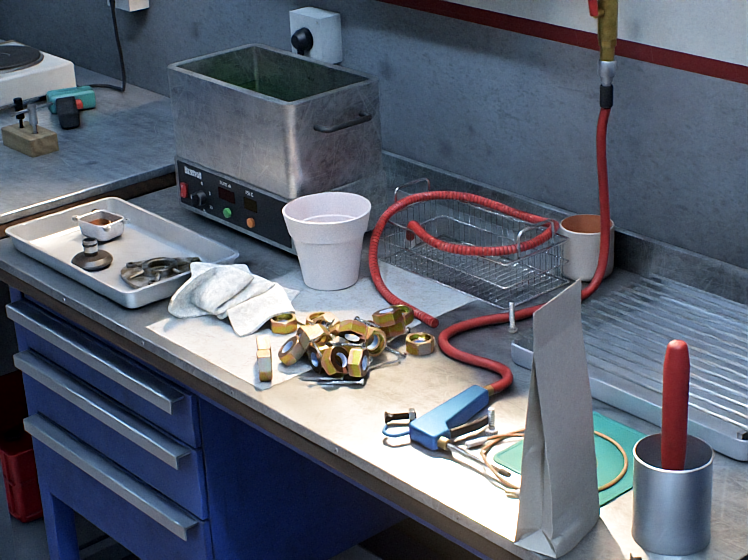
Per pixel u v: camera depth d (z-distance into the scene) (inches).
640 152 88.04
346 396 77.87
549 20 90.37
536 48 91.85
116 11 127.14
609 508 67.34
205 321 86.76
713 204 85.12
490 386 76.73
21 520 120.22
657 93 85.79
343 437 74.05
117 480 93.92
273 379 79.89
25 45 136.73
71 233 99.98
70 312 91.29
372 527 98.66
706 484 63.09
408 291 89.33
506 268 91.60
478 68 96.18
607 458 71.07
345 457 73.23
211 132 96.75
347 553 109.65
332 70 96.88
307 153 91.72
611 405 75.66
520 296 88.08
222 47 116.97
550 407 62.10
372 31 102.94
